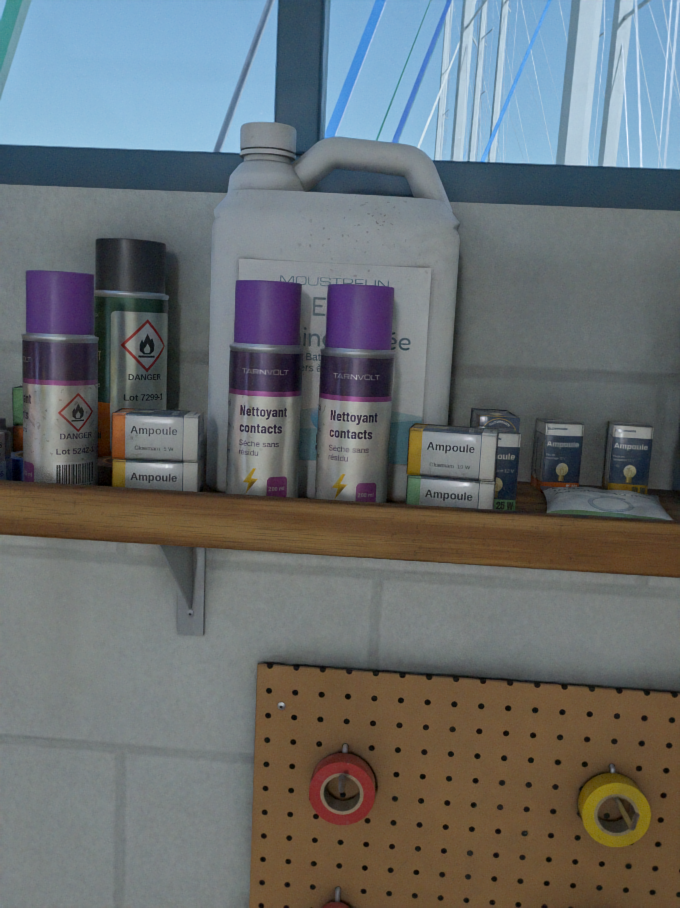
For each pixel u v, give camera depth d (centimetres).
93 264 77.7
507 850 81.2
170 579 81.7
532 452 77.6
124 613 82.5
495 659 80.8
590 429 77.0
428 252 62.9
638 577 78.7
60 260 77.8
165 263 73.9
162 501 56.5
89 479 61.1
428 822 81.3
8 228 77.7
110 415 72.1
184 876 86.3
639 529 54.7
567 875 81.2
